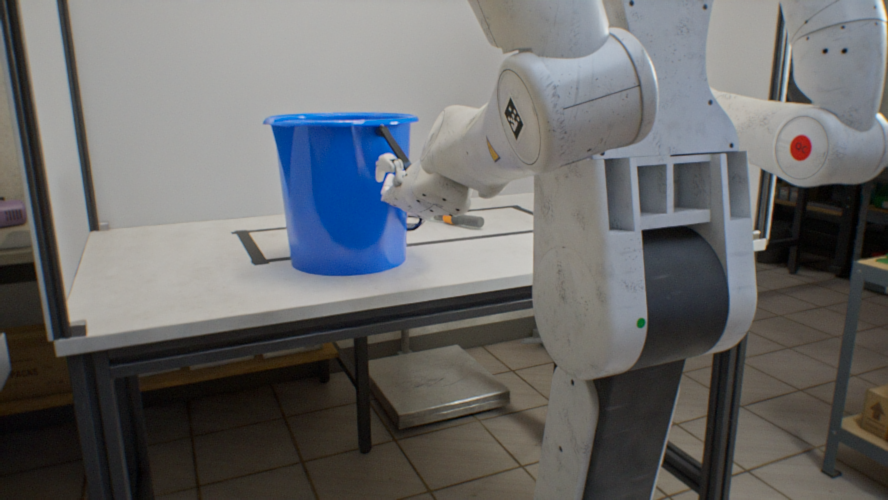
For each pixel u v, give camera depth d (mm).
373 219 1136
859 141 716
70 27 1376
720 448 1511
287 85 1604
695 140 690
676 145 681
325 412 2344
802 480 1943
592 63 451
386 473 1983
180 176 1549
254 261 1241
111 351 913
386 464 2029
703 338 701
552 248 720
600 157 645
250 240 1401
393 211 1163
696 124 688
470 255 1280
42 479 1957
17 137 803
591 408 746
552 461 837
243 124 1582
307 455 2079
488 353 2840
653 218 679
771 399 2430
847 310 1851
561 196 693
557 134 444
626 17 640
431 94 1764
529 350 2870
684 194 741
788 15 747
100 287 1091
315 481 1945
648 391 758
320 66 1627
